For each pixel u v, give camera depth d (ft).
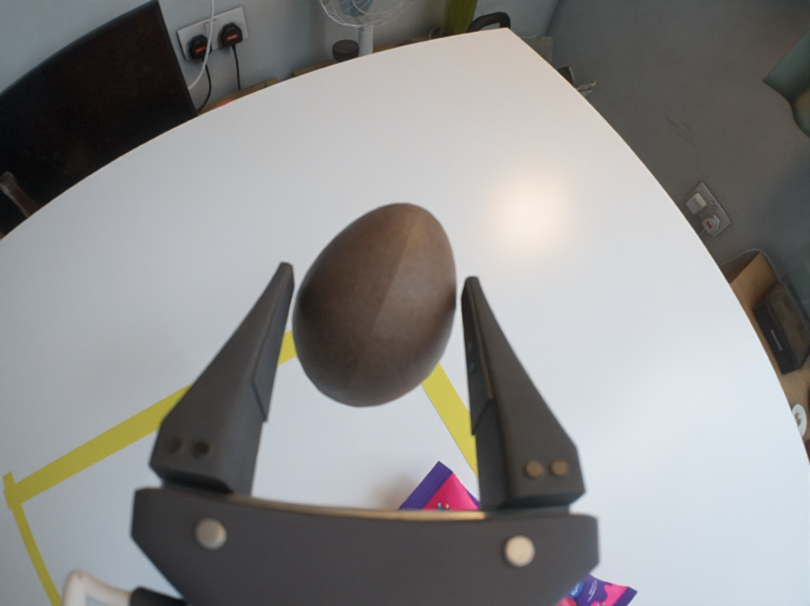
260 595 0.188
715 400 1.039
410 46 1.434
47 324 0.912
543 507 0.297
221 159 1.160
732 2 1.869
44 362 0.872
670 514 0.906
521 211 1.189
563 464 0.292
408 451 0.924
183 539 0.203
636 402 1.015
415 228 0.453
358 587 0.202
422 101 1.316
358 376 0.438
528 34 3.829
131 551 0.741
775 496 0.931
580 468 0.293
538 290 1.102
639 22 2.809
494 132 1.295
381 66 1.370
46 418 0.819
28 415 0.808
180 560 0.193
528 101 1.378
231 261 1.044
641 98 3.312
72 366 0.885
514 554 0.221
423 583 0.207
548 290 1.105
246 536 0.213
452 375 0.998
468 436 0.948
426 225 0.462
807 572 0.810
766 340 2.390
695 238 1.248
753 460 0.976
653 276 1.165
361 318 0.421
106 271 0.994
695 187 3.243
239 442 0.295
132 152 1.148
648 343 1.082
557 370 1.027
